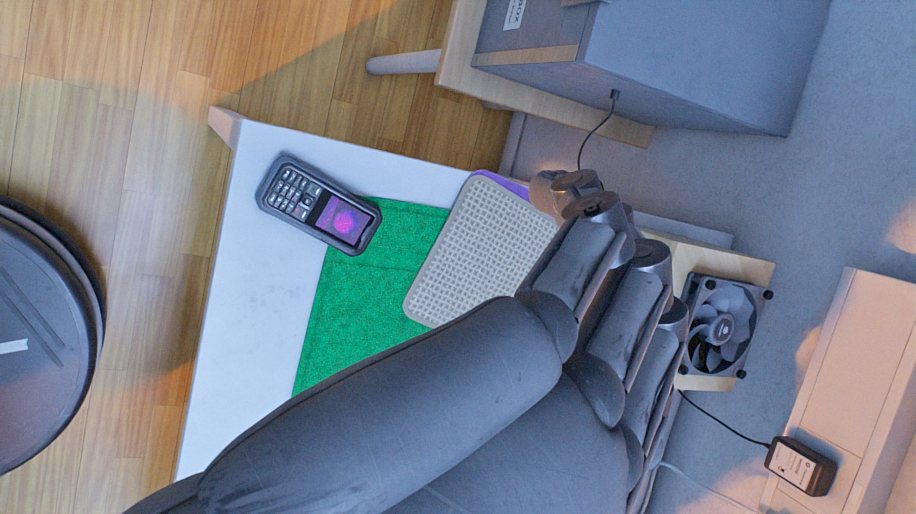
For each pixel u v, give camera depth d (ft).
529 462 0.334
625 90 2.571
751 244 3.024
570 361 0.394
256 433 0.305
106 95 3.947
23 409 3.426
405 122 4.857
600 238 0.415
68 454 4.401
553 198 0.511
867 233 2.538
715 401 3.074
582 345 0.403
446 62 2.956
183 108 4.159
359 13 4.495
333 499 0.288
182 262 4.407
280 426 0.303
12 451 3.456
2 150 3.782
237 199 2.014
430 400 0.309
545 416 0.347
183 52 4.074
